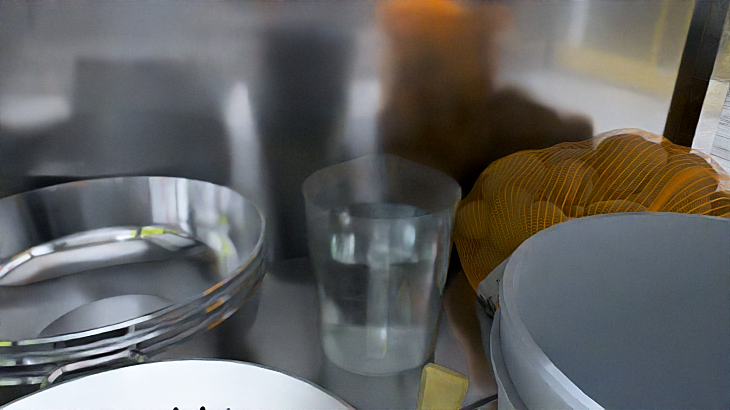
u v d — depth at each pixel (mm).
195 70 614
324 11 631
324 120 681
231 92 635
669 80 815
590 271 357
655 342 381
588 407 201
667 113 838
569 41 741
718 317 363
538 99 761
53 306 571
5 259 574
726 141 1888
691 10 780
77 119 598
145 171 640
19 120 583
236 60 623
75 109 594
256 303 505
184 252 635
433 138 736
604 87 786
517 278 299
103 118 605
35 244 597
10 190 606
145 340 396
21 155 596
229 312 450
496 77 729
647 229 354
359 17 646
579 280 356
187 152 646
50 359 374
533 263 320
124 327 384
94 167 622
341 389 521
